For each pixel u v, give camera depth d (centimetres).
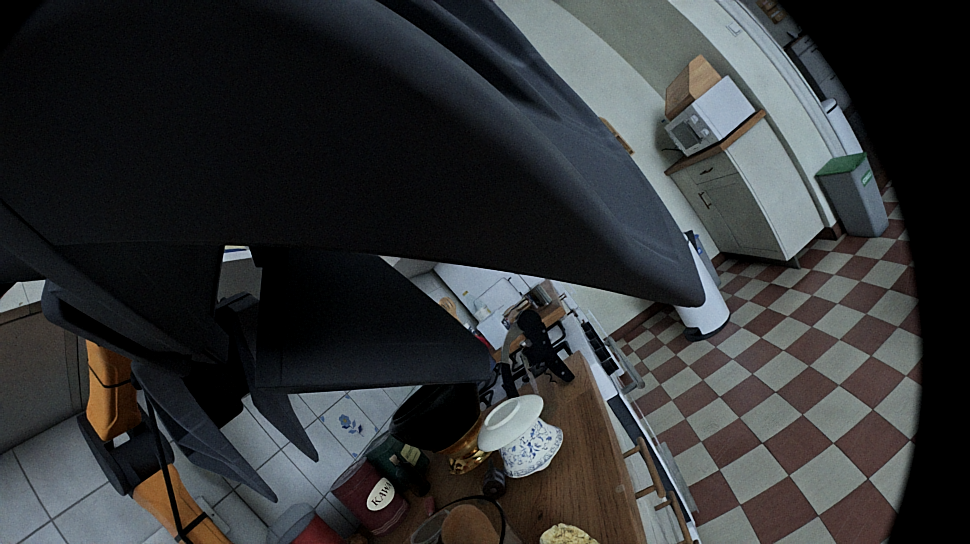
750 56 75.7
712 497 83.4
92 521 34.0
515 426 37.4
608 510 26.5
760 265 145.0
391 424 60.4
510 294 185.6
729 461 87.5
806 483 53.9
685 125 122.2
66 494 32.8
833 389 60.9
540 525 32.0
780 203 103.1
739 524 66.9
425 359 10.4
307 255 10.4
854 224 70.5
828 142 69.3
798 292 102.1
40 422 32.6
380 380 9.9
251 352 19.6
